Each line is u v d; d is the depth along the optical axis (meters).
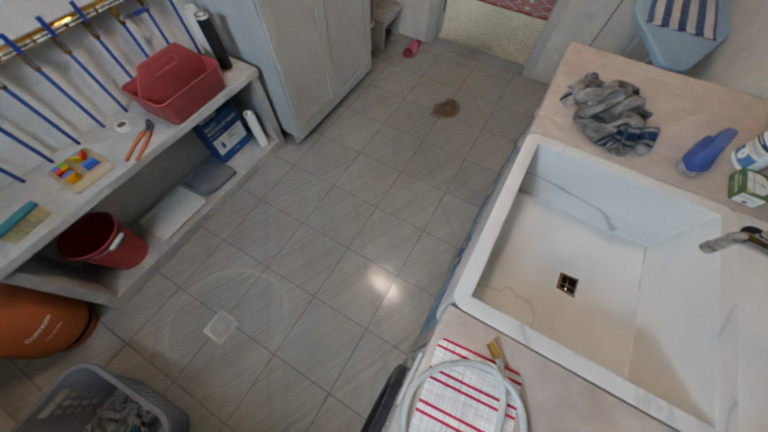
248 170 1.744
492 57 2.427
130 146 1.179
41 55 1.009
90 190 1.075
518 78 2.302
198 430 1.193
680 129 0.793
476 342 0.528
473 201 1.744
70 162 1.123
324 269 1.528
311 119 1.839
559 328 0.733
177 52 1.194
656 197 0.712
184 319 1.399
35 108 1.055
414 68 2.342
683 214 0.711
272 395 1.255
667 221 0.747
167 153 1.565
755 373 0.510
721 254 0.618
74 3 0.964
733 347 0.530
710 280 0.609
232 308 1.426
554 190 0.856
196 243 1.588
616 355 0.705
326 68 1.732
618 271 0.808
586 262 0.819
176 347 1.340
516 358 0.516
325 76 1.771
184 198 1.638
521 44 2.522
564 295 0.774
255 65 1.489
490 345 0.510
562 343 0.717
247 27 1.296
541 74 2.244
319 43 1.589
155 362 1.309
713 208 0.673
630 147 0.719
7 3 0.898
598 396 0.490
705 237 0.674
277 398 1.250
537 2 2.855
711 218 0.683
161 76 1.180
